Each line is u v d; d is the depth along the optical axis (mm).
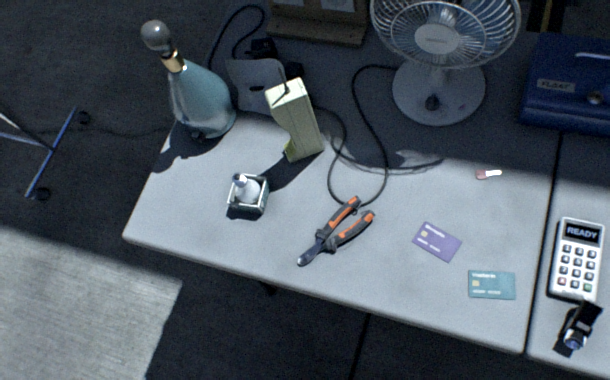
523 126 1069
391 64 1191
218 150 1183
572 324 865
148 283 1889
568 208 984
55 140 2104
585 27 1987
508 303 935
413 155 1088
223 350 1739
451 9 808
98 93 2305
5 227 2105
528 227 984
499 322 925
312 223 1068
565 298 921
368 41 1230
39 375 1823
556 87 986
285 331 1727
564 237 944
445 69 1056
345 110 1164
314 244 1035
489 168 1046
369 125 1131
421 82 1117
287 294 1777
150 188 1175
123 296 1886
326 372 1651
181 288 1857
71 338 1857
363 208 1061
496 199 1017
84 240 2012
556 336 899
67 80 2372
